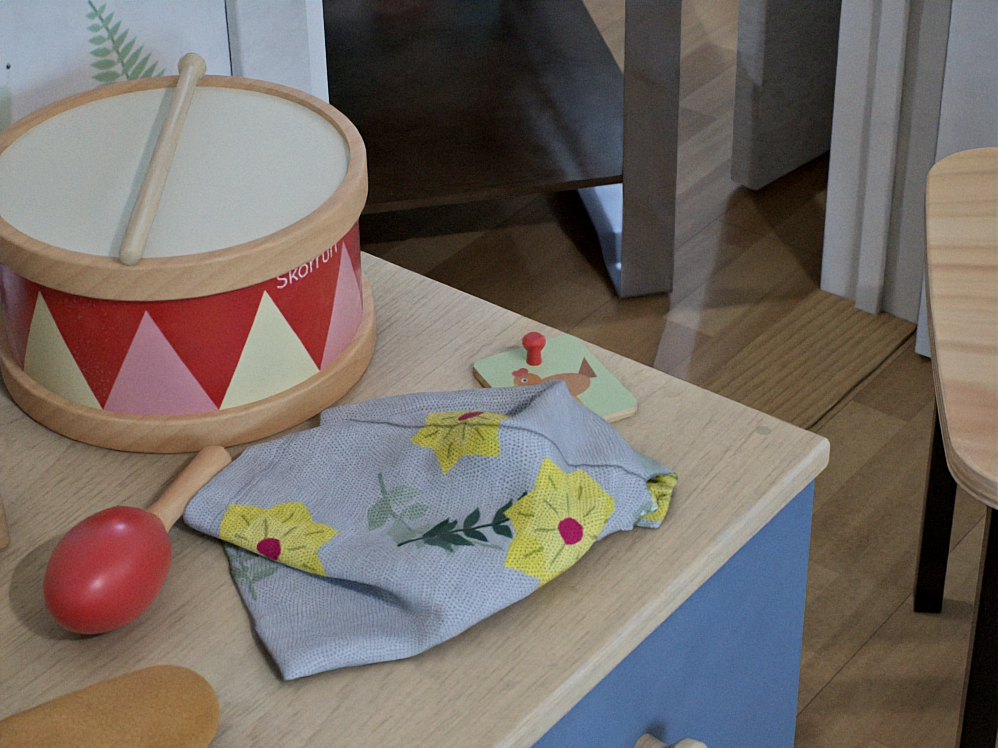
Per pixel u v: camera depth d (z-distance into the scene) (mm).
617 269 2469
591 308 2418
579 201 2611
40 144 1147
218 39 1321
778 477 1074
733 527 1044
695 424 1111
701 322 2391
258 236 1066
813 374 2296
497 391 1098
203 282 1046
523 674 961
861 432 2218
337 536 1018
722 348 2348
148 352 1072
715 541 1035
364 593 1001
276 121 1163
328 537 1016
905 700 1896
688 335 2370
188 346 1071
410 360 1164
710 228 2554
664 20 2238
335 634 972
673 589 1010
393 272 1237
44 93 1221
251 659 973
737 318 2396
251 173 1117
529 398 1093
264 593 1004
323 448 1074
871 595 2011
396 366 1160
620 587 1008
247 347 1082
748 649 1114
